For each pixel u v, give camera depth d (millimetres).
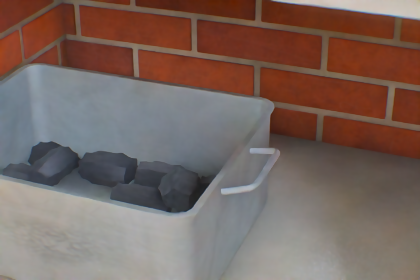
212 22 1227
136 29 1283
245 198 985
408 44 1127
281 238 1020
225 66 1253
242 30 1213
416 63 1133
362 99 1191
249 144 960
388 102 1180
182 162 1131
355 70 1174
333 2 596
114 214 833
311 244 1008
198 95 1070
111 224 841
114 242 851
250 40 1216
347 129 1222
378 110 1190
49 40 1295
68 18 1322
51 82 1153
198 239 841
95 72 1119
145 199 1030
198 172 1128
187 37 1255
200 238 847
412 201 1093
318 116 1235
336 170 1170
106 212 836
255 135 978
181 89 1076
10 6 1174
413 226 1040
